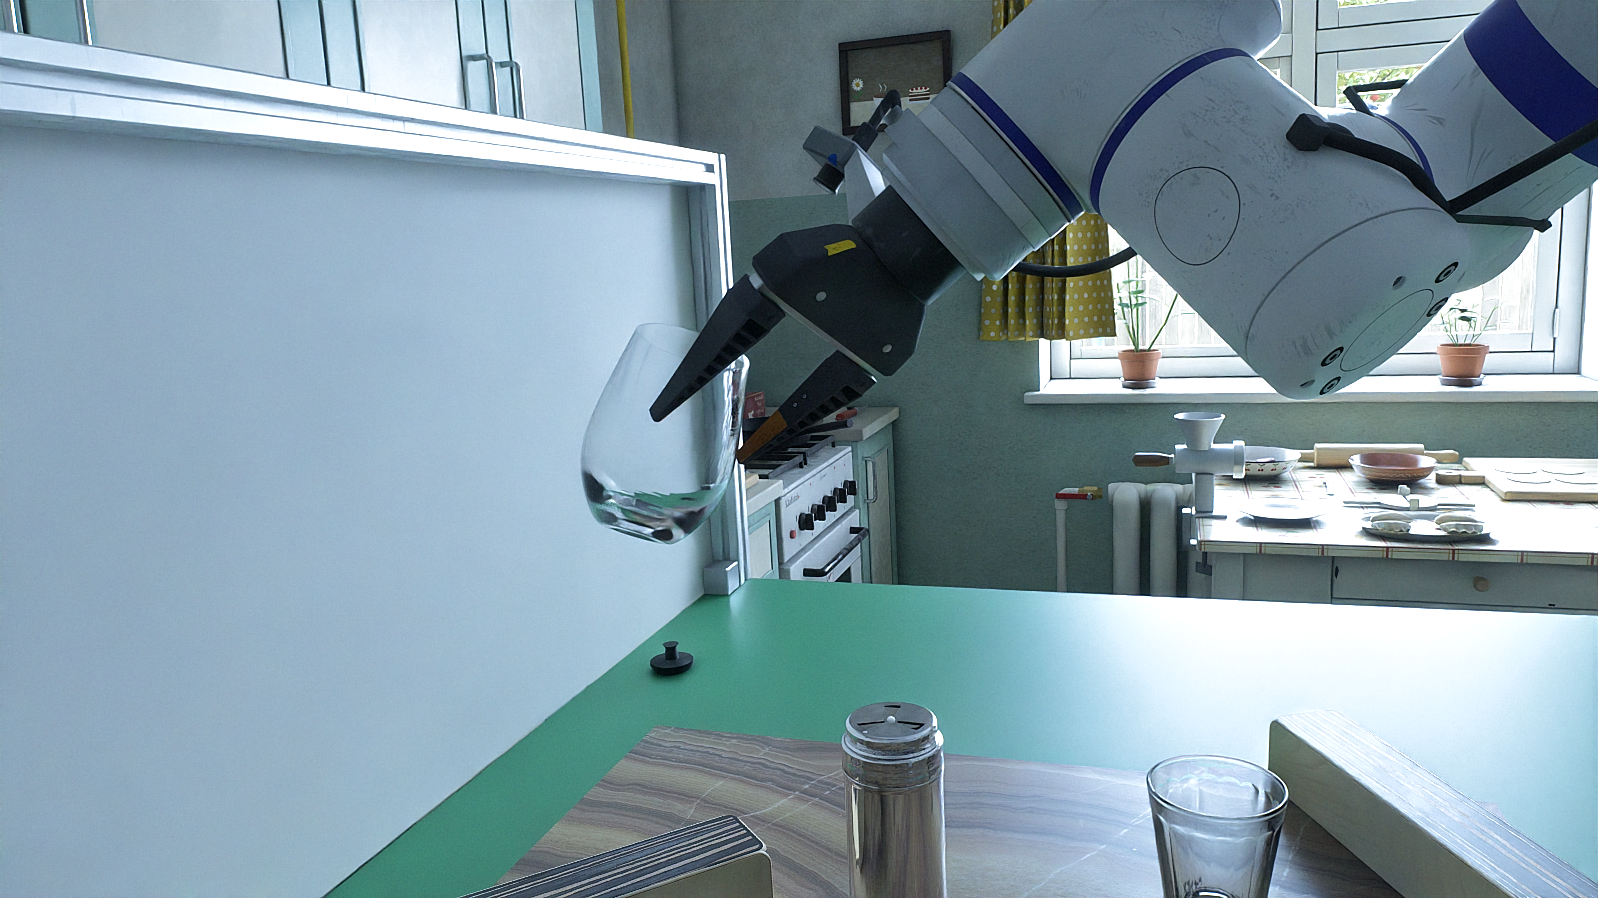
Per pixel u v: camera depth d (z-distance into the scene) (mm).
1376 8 2666
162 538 653
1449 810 704
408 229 870
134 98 589
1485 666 1066
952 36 2781
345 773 803
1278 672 1083
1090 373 3061
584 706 1097
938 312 2923
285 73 1310
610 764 966
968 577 3029
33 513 575
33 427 575
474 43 1666
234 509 705
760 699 1091
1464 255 442
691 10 3001
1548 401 2448
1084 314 2706
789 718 1042
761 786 910
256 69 1268
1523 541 1810
